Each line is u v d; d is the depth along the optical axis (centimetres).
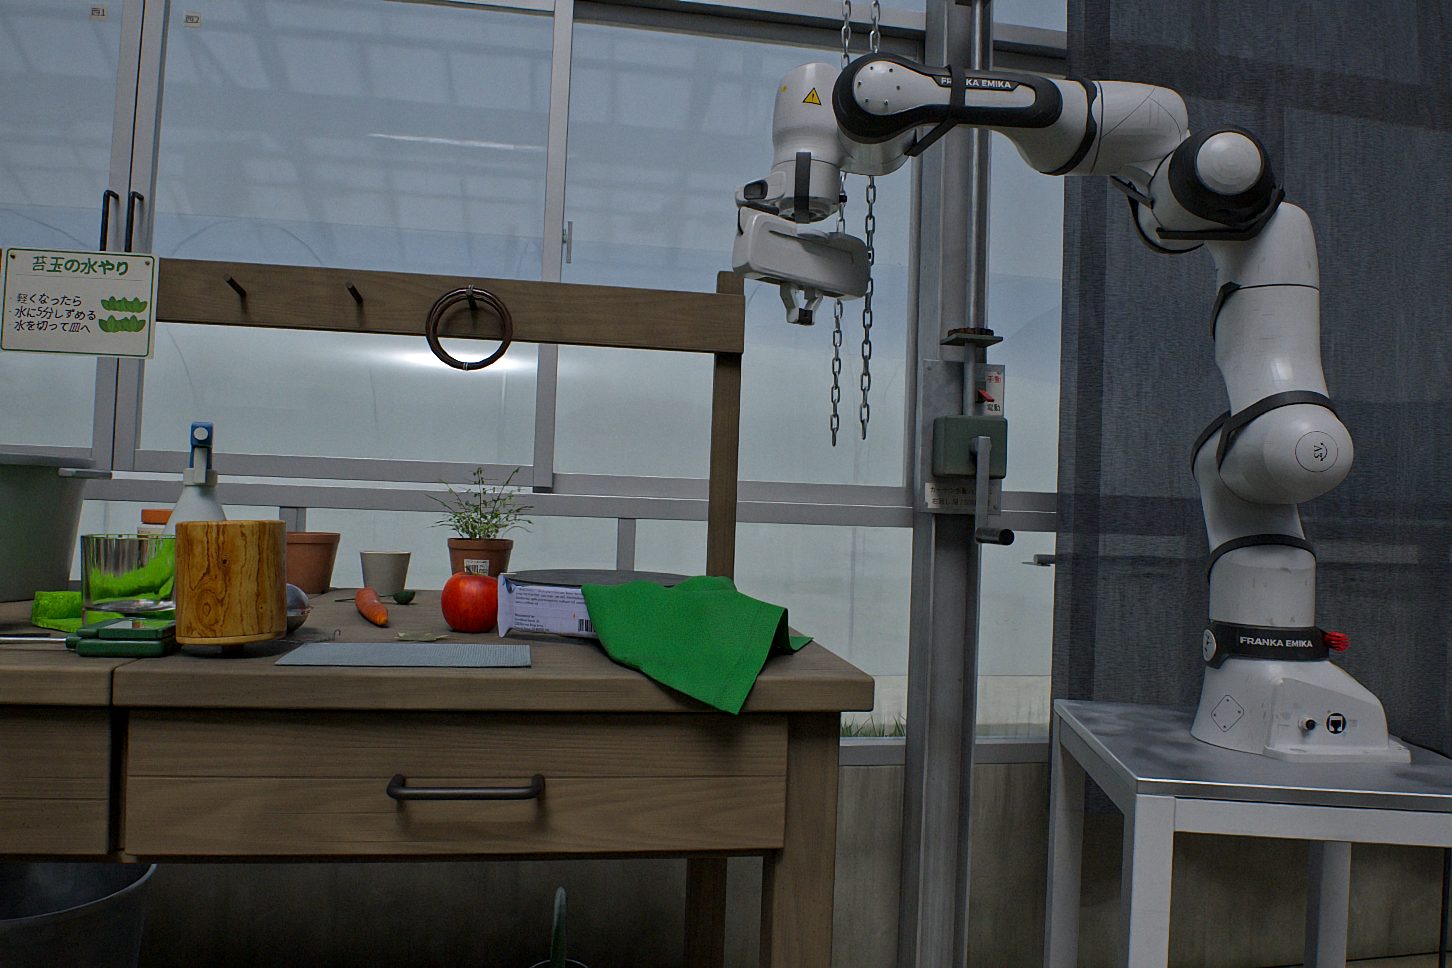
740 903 169.7
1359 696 98.6
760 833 76.1
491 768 72.9
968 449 159.7
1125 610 159.1
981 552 167.8
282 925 157.1
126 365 155.5
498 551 123.2
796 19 176.6
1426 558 175.3
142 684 67.6
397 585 123.9
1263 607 100.5
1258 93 170.6
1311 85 168.3
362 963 159.1
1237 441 100.7
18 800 67.4
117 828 69.9
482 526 122.6
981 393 163.2
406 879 160.6
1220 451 104.4
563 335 133.2
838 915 172.5
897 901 174.4
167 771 69.1
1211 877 184.8
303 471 159.8
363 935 159.2
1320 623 165.1
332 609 106.9
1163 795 88.3
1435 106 177.9
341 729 71.2
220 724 69.8
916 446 175.7
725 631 78.7
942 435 160.3
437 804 72.2
